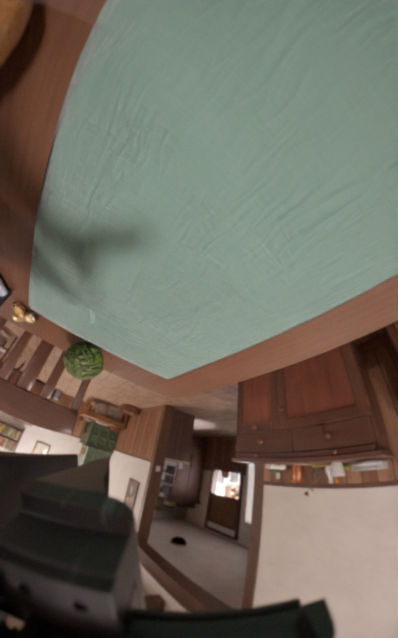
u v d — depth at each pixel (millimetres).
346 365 932
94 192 118
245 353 246
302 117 68
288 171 90
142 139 91
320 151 77
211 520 3755
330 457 747
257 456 1084
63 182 115
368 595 351
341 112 61
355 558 539
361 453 642
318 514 859
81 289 199
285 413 1111
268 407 1248
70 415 529
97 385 3273
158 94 72
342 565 558
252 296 164
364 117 58
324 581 555
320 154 79
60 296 214
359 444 679
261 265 140
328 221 104
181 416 3424
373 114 55
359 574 463
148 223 132
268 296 161
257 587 768
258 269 143
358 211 93
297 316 172
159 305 196
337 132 68
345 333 183
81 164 104
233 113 75
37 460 72
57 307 232
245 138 83
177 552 2391
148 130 87
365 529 607
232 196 108
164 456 2777
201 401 2790
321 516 838
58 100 80
